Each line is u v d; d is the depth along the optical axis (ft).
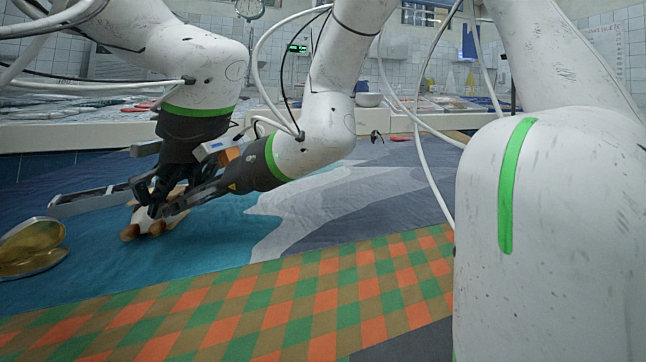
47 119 3.274
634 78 8.299
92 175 2.142
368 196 1.929
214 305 0.979
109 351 0.806
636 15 8.351
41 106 3.890
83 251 1.243
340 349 0.836
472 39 8.448
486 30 17.289
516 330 0.336
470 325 0.408
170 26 1.276
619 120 0.613
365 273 1.167
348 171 2.435
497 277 0.364
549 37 0.942
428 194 1.998
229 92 1.352
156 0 1.233
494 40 16.287
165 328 0.885
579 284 0.300
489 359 0.365
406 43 14.930
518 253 0.343
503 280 0.356
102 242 1.312
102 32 1.104
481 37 17.875
